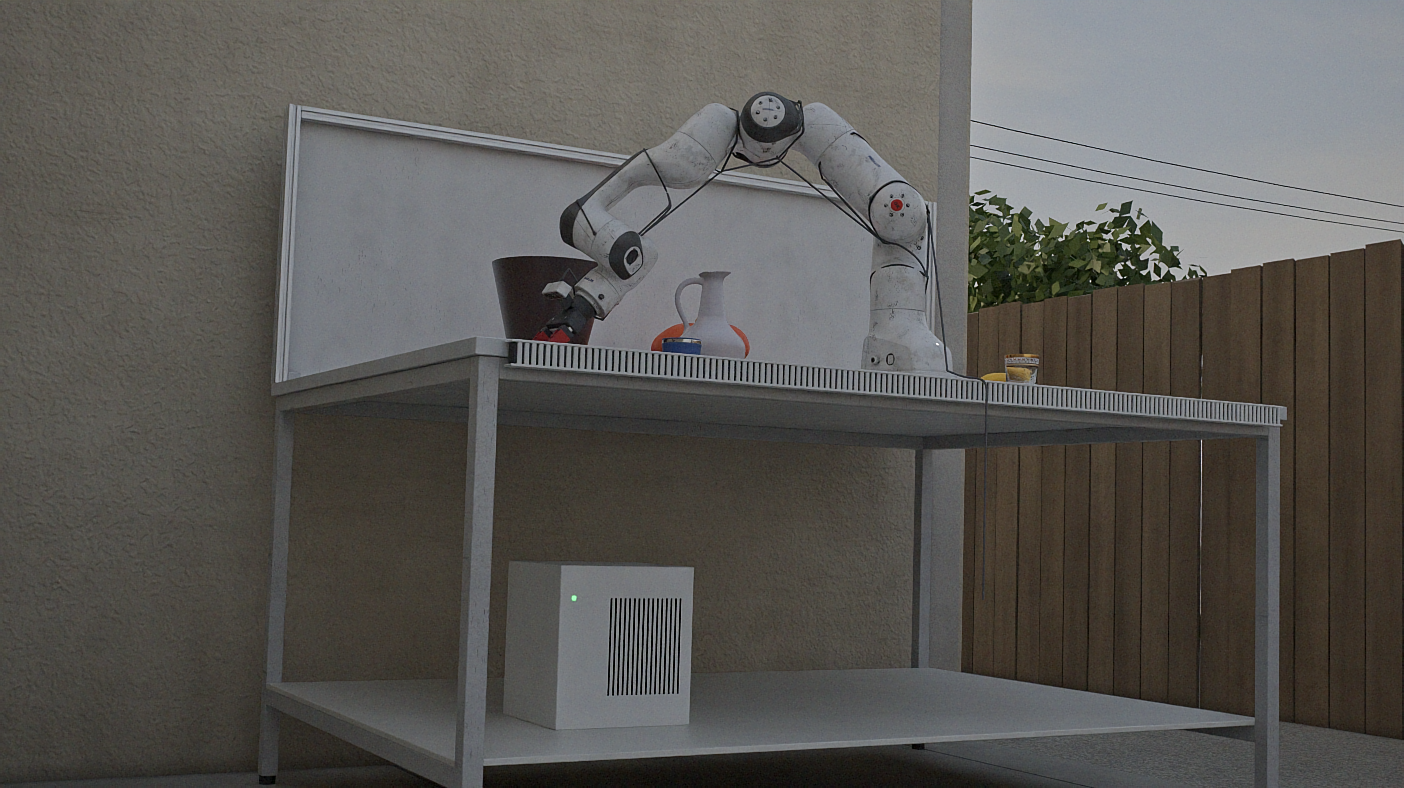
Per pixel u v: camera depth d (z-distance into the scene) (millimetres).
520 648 3144
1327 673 5562
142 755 3679
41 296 3625
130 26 3752
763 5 4617
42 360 3619
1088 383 6704
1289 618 5717
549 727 3001
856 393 2926
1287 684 5705
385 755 2878
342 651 3920
